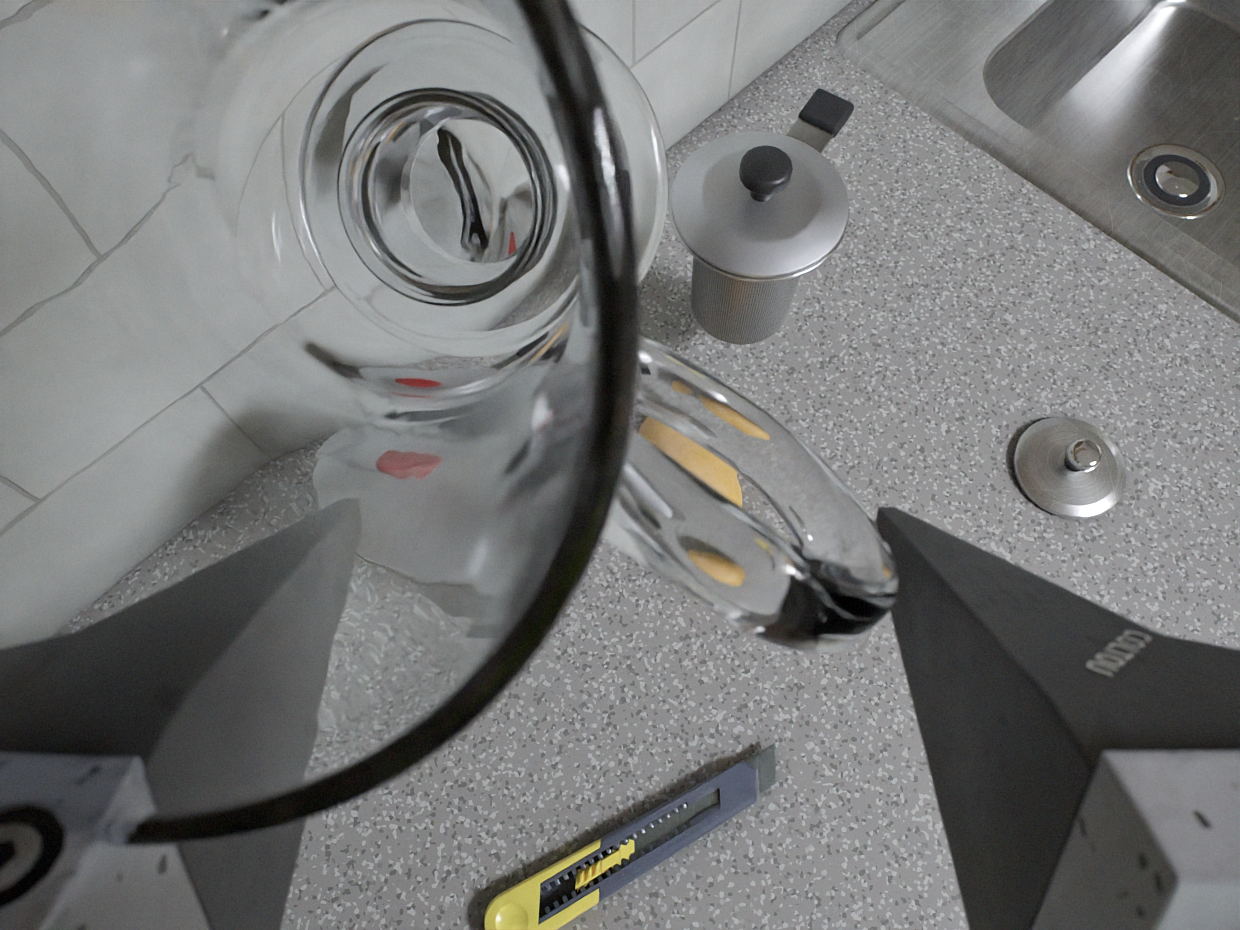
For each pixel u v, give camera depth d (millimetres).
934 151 648
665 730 492
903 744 489
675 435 509
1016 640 88
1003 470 552
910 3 701
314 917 457
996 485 548
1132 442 559
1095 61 906
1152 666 83
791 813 476
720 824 464
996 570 106
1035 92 832
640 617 516
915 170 641
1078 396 572
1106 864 69
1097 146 866
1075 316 594
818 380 576
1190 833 63
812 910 458
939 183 637
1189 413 567
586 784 481
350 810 476
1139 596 521
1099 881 70
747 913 458
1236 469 552
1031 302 599
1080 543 534
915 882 463
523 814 475
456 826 473
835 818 475
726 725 493
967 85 669
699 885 462
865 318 594
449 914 457
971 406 569
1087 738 73
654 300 599
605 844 459
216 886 81
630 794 479
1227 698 77
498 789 480
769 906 459
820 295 600
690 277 606
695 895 461
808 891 461
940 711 104
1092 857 71
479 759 486
